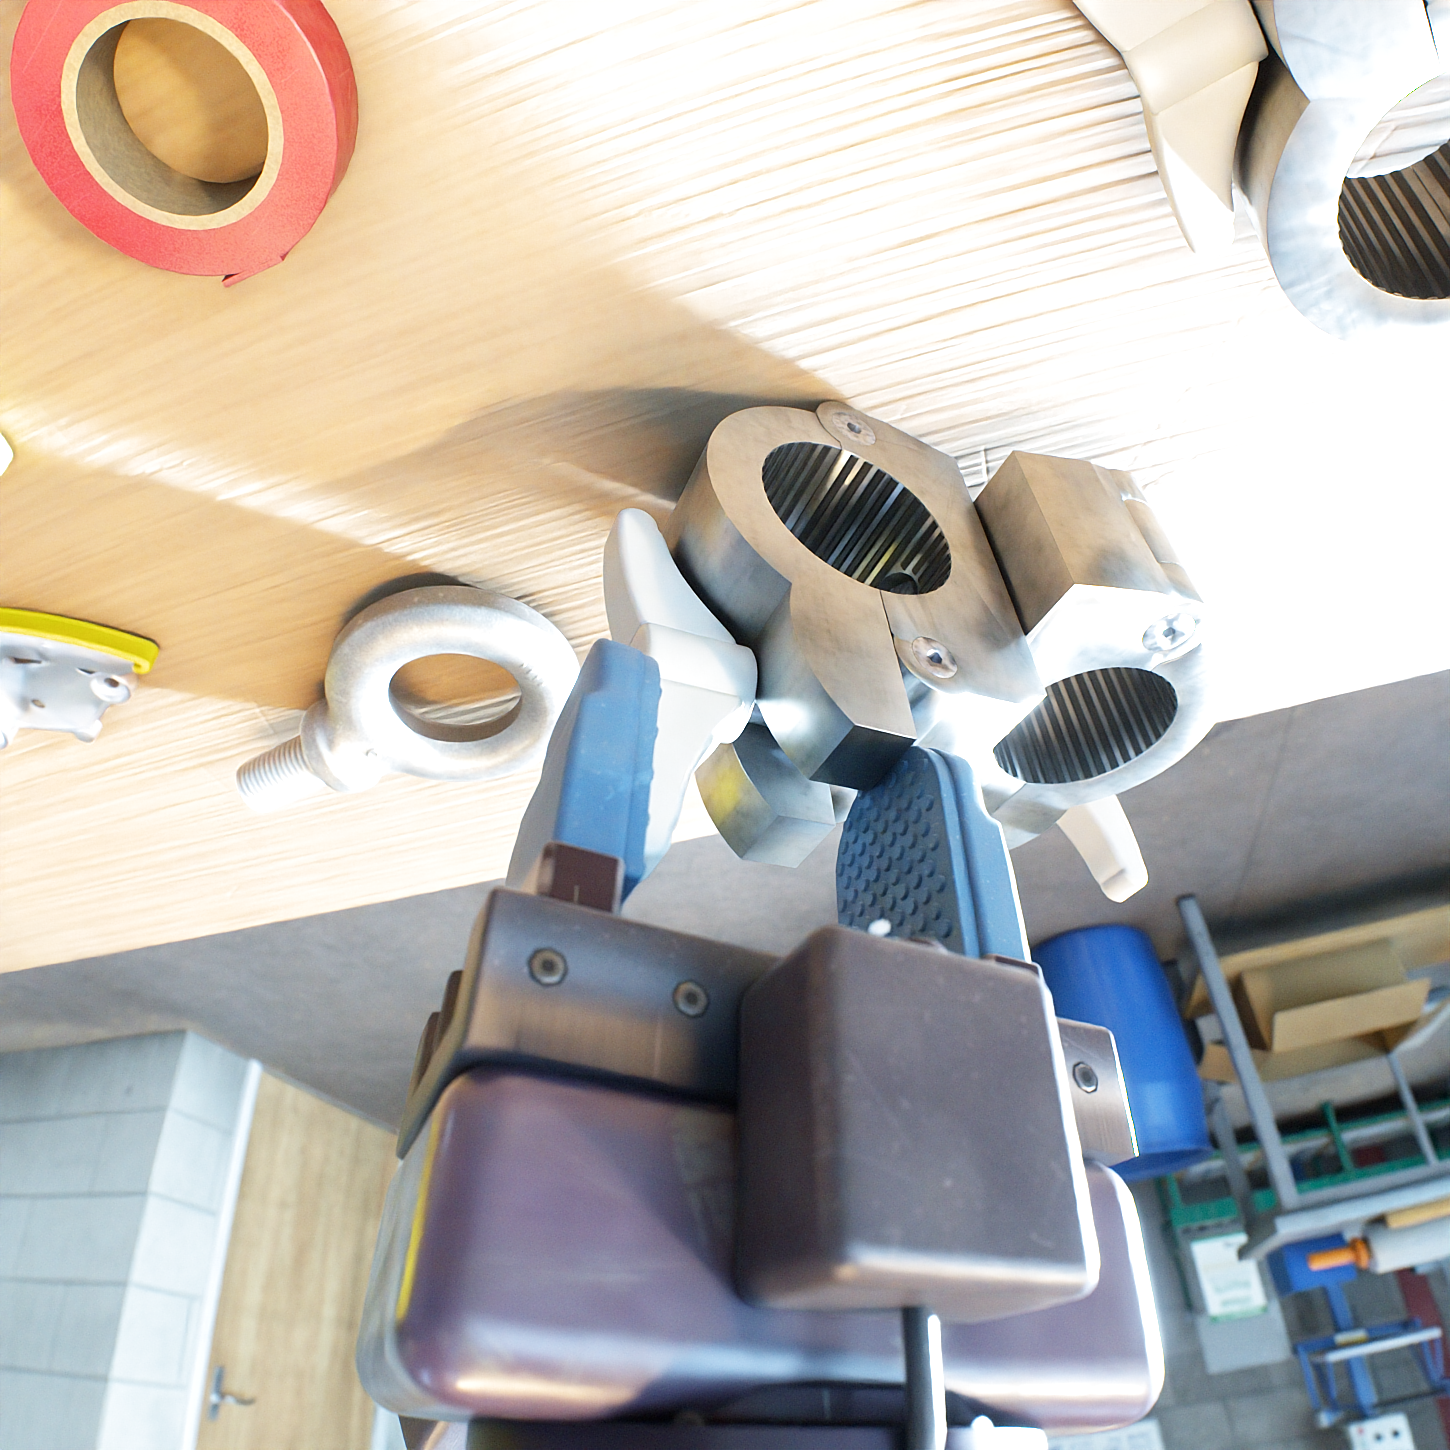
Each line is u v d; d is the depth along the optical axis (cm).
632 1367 8.3
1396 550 29.8
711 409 24.9
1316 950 225.1
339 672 28.7
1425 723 182.8
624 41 17.9
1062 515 22.0
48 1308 229.4
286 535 27.3
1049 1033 10.1
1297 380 24.6
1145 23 15.2
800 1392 8.6
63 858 40.7
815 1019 9.2
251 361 22.9
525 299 22.2
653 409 24.8
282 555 27.9
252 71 16.1
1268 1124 197.2
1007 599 22.2
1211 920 249.1
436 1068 11.0
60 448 24.3
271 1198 289.5
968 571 22.2
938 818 16.2
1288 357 24.0
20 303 20.9
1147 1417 437.5
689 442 25.7
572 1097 9.7
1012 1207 8.6
